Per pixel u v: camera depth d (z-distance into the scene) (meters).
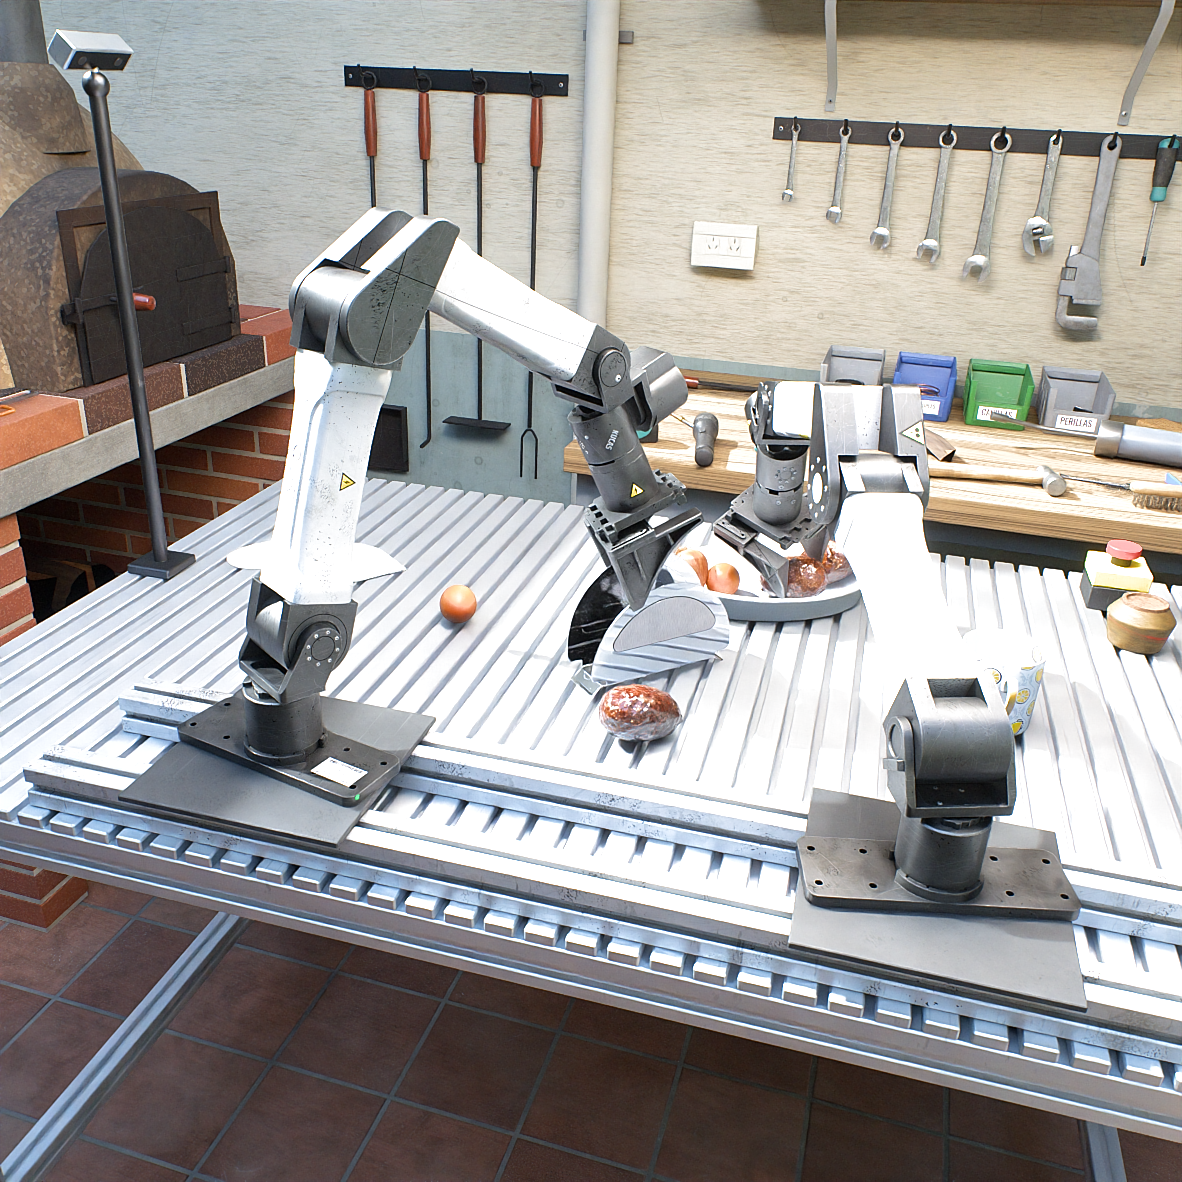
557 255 2.341
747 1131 1.648
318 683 0.895
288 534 0.867
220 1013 1.815
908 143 2.057
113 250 1.227
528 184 2.299
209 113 2.444
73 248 1.791
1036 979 0.738
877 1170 1.596
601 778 0.952
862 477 0.936
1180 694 1.200
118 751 1.023
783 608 1.304
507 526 1.576
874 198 2.116
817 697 1.164
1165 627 1.264
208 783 0.904
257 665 0.927
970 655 0.814
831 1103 1.702
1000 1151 1.636
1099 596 1.385
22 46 1.860
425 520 1.585
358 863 0.866
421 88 2.281
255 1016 1.812
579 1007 1.856
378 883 0.870
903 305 2.178
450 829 0.871
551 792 0.942
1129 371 2.105
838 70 2.047
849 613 1.355
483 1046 1.774
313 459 0.844
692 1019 0.832
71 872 0.960
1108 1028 0.740
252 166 2.464
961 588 1.438
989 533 1.681
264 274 2.561
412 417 2.597
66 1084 1.677
